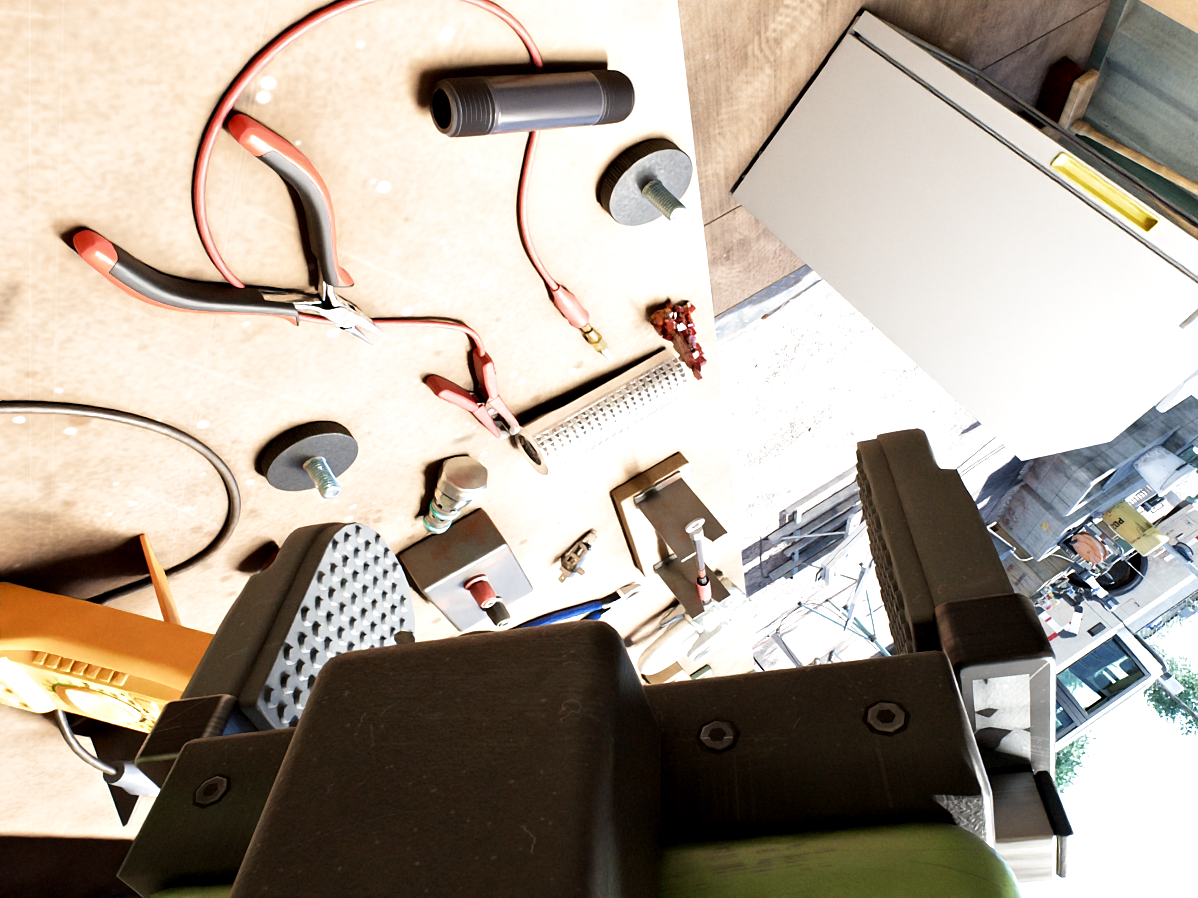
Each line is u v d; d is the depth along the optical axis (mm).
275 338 380
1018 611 112
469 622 642
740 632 1295
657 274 492
